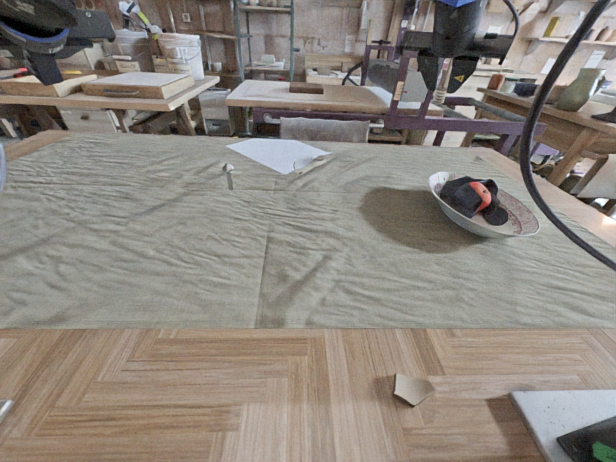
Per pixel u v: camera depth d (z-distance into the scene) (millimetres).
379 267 404
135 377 261
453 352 300
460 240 471
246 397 252
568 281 402
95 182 569
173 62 1257
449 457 224
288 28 2648
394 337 311
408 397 253
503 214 513
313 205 541
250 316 322
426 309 345
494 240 477
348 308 340
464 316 340
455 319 335
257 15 2573
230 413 241
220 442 223
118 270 371
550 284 395
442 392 265
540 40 2675
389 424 240
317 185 614
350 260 413
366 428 237
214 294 346
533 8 2396
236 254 410
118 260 386
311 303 343
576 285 396
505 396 265
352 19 2613
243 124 3262
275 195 565
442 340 311
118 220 464
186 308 327
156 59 2404
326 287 366
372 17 2609
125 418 233
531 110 230
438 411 251
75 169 613
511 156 1677
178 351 284
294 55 2800
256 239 442
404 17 2574
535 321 339
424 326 324
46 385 251
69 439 220
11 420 228
